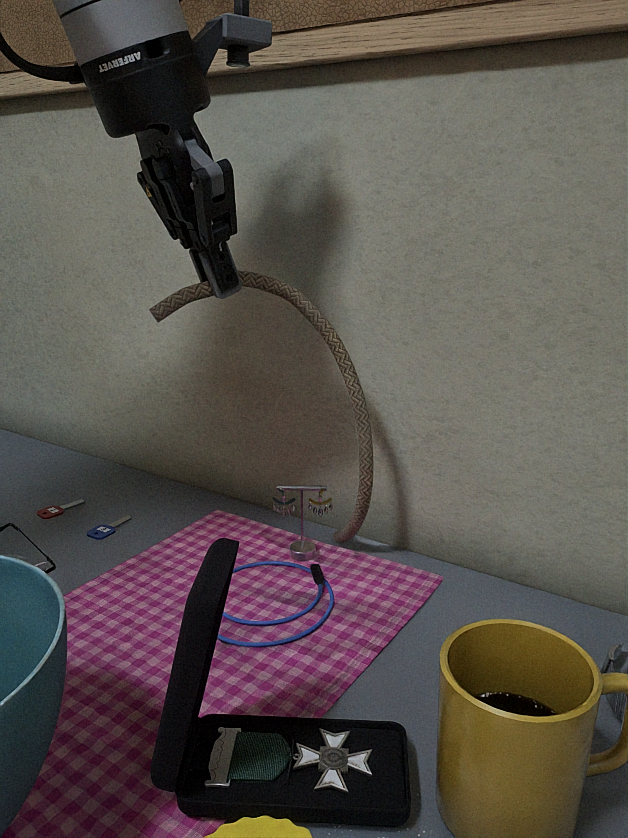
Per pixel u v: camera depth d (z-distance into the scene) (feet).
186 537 2.246
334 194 1.986
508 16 1.565
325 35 1.815
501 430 1.903
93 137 2.445
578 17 1.491
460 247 1.826
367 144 1.890
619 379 1.697
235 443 2.472
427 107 1.773
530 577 1.977
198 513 2.414
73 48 1.455
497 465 1.938
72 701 1.542
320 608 1.866
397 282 1.953
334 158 1.955
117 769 1.362
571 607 1.869
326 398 2.199
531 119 1.646
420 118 1.791
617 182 1.583
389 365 2.040
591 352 1.716
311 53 1.850
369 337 2.052
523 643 1.291
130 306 2.577
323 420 2.229
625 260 1.618
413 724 1.473
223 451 2.517
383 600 1.898
